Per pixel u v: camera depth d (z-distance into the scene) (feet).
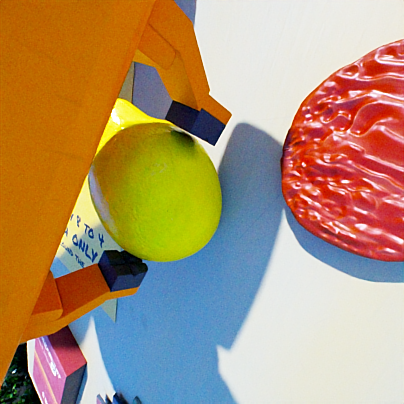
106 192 0.278
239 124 0.370
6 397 8.075
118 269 0.319
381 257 0.239
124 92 0.541
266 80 0.333
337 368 0.331
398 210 0.221
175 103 0.277
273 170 0.347
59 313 0.269
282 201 0.345
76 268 0.900
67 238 0.911
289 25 0.303
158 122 0.304
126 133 0.280
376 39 0.253
